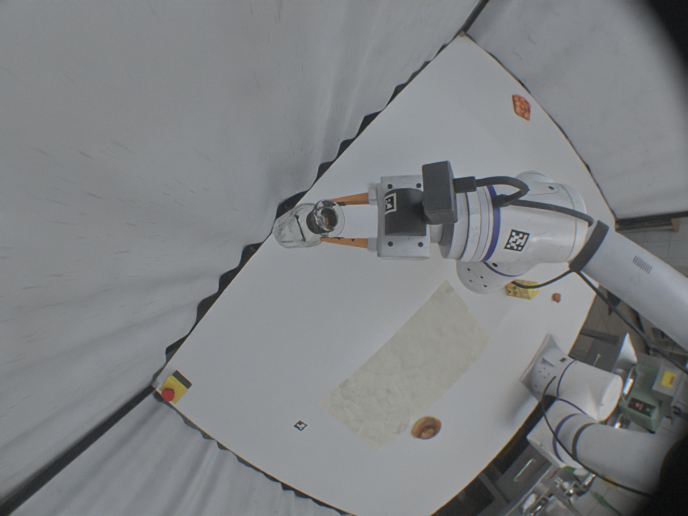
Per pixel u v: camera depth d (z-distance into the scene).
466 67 0.644
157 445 0.447
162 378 0.598
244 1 0.100
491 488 0.739
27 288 0.094
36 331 0.123
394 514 0.579
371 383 0.602
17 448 0.132
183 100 0.125
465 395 0.601
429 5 0.266
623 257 0.163
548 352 0.573
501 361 0.605
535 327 0.609
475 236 0.199
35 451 0.160
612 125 0.426
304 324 0.608
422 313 0.610
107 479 0.278
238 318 0.608
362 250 0.616
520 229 0.177
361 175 0.624
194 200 0.211
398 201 0.226
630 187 0.485
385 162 0.626
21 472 0.142
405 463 0.590
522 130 0.637
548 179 0.271
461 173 0.627
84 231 0.131
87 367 0.225
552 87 0.542
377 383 0.602
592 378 0.374
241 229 0.397
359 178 0.623
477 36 0.627
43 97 0.051
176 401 0.544
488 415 0.597
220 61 0.133
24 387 0.126
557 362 0.521
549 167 0.633
